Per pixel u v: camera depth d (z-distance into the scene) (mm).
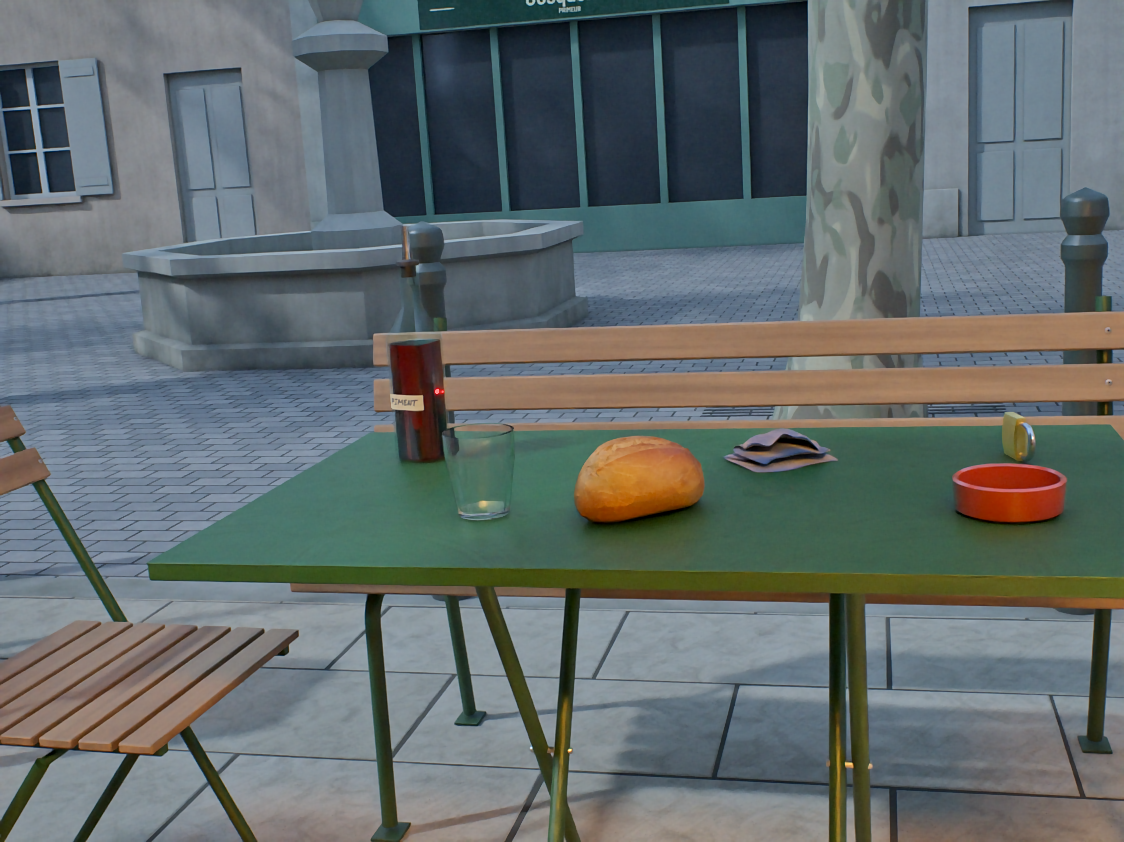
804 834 2058
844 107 4383
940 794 2158
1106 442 1538
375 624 2060
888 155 4388
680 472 1321
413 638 3015
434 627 3078
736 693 2606
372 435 1837
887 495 1368
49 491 1861
